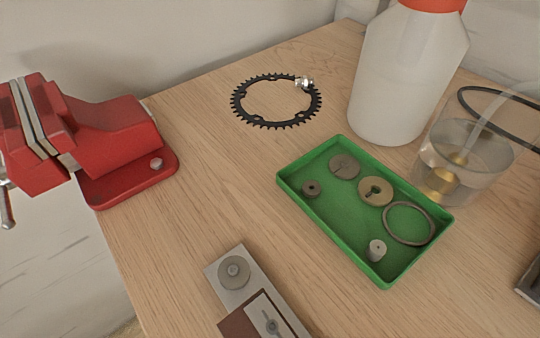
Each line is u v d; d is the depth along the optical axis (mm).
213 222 359
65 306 810
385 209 358
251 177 404
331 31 686
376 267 316
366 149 435
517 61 501
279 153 432
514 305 291
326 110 496
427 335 275
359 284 307
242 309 273
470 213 360
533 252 326
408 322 283
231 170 413
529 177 395
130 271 321
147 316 291
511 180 392
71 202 614
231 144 447
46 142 287
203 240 343
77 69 468
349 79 555
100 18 445
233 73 576
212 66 626
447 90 527
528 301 293
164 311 293
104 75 499
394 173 379
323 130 463
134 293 305
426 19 316
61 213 616
